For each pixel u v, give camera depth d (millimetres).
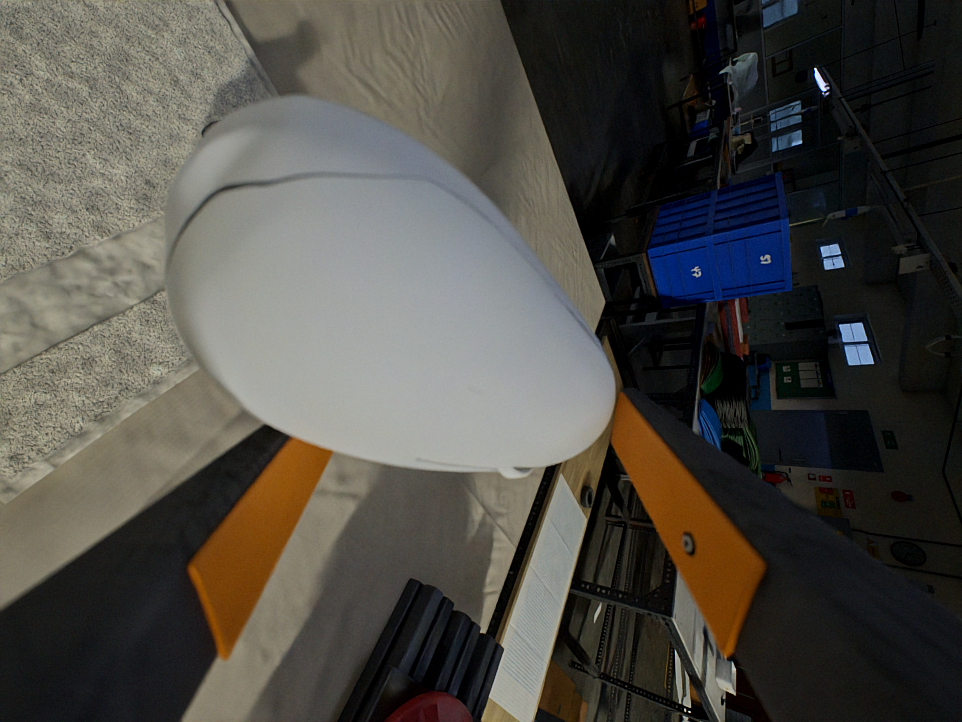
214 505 60
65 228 235
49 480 226
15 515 215
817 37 8542
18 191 221
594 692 2546
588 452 1558
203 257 52
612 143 3626
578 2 3153
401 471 432
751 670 55
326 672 349
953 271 2380
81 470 236
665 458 77
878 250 7890
